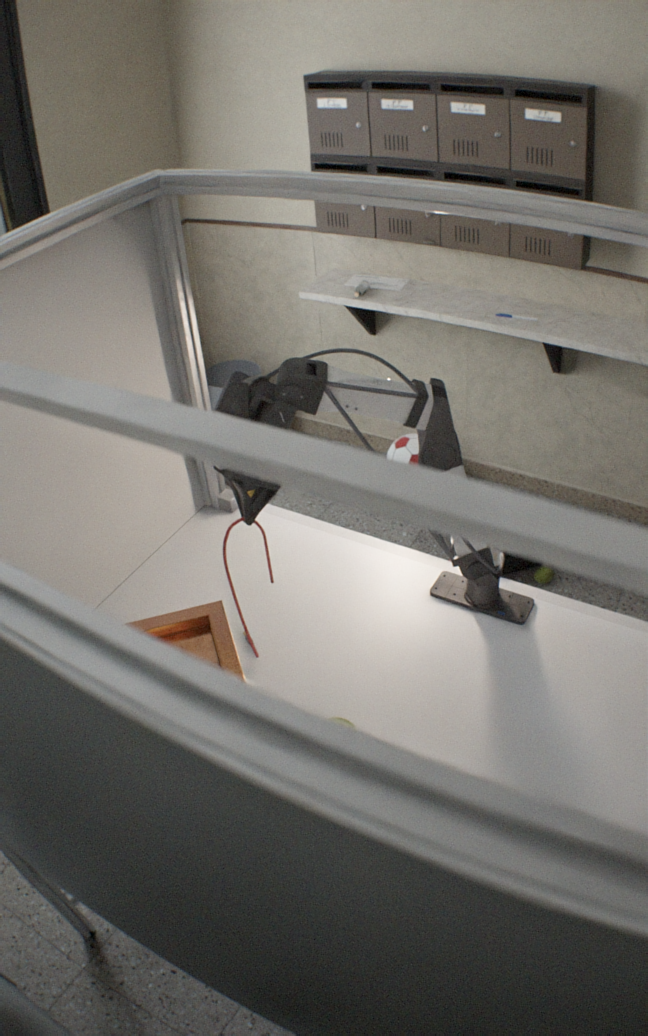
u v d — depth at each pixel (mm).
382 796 298
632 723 1187
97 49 2375
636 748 1145
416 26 2160
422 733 1222
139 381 1457
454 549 1391
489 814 288
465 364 2879
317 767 312
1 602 405
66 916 1548
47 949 1628
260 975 613
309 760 325
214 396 3217
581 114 1974
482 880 262
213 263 3218
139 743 357
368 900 333
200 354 1538
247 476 1205
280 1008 705
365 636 1408
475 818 294
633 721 1190
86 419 547
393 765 310
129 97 2611
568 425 2790
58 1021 1426
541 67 2050
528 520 407
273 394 1192
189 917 586
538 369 2724
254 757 318
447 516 418
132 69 2565
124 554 1554
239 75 2593
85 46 2321
